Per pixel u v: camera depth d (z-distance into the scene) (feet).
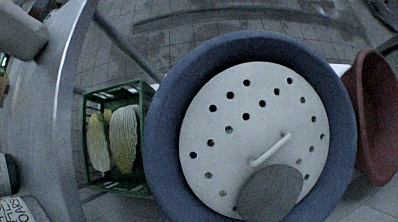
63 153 0.429
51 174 0.365
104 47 3.768
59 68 0.437
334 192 0.719
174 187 0.947
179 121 1.189
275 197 0.760
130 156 1.830
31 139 0.407
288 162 0.969
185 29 3.551
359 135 0.745
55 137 0.399
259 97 1.017
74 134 3.414
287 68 1.010
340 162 0.805
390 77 0.773
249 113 1.017
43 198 0.353
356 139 0.710
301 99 1.073
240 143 1.010
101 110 2.490
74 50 0.516
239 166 1.001
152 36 3.614
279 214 0.726
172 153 1.088
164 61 3.445
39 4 2.384
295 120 0.983
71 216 0.352
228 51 1.003
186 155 1.036
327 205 0.697
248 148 1.003
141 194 1.687
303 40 3.244
